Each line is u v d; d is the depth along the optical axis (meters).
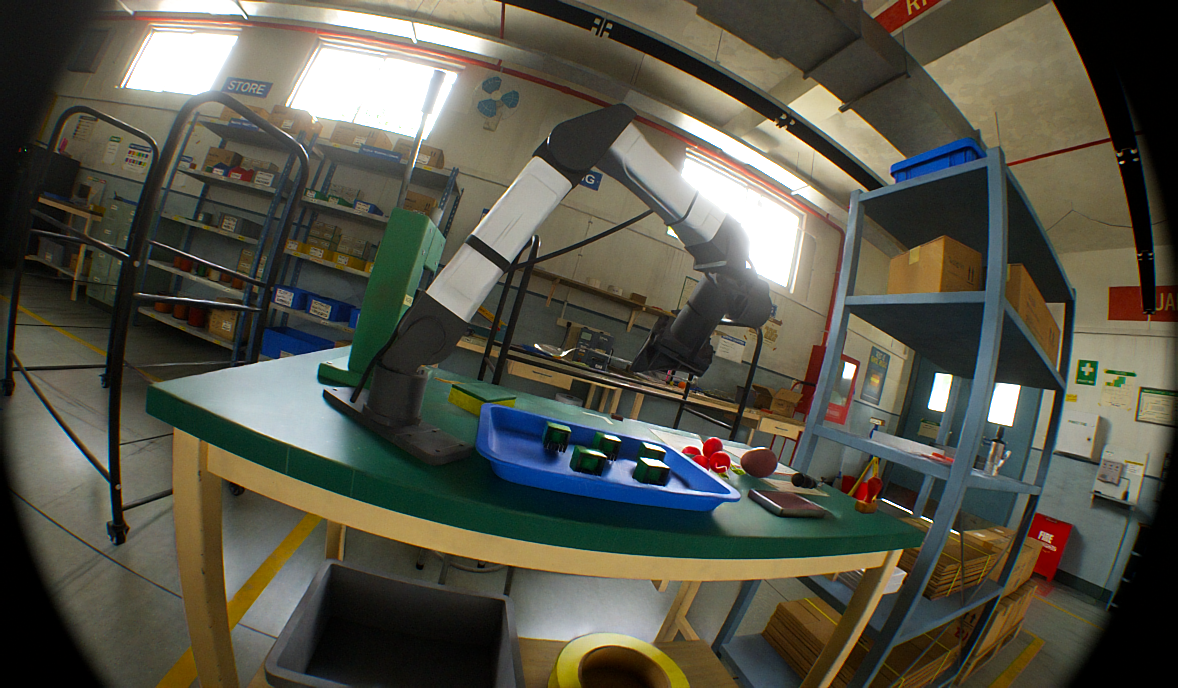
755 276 0.478
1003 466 2.559
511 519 0.295
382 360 0.346
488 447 0.347
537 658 0.662
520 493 0.333
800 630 0.857
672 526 0.346
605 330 3.147
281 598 0.691
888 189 0.815
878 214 0.934
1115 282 1.617
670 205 0.455
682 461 0.537
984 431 2.895
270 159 2.385
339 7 1.938
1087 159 1.241
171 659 0.363
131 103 1.836
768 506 0.461
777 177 3.030
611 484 0.350
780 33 1.367
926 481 1.146
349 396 0.396
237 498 0.959
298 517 1.048
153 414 0.212
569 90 2.839
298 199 0.978
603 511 0.345
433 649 0.593
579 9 1.560
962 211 0.706
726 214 0.471
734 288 0.490
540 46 2.769
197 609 0.236
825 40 1.286
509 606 0.646
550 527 0.303
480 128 2.803
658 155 0.440
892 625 0.497
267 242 2.250
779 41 1.419
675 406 3.337
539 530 0.301
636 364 0.603
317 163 2.502
